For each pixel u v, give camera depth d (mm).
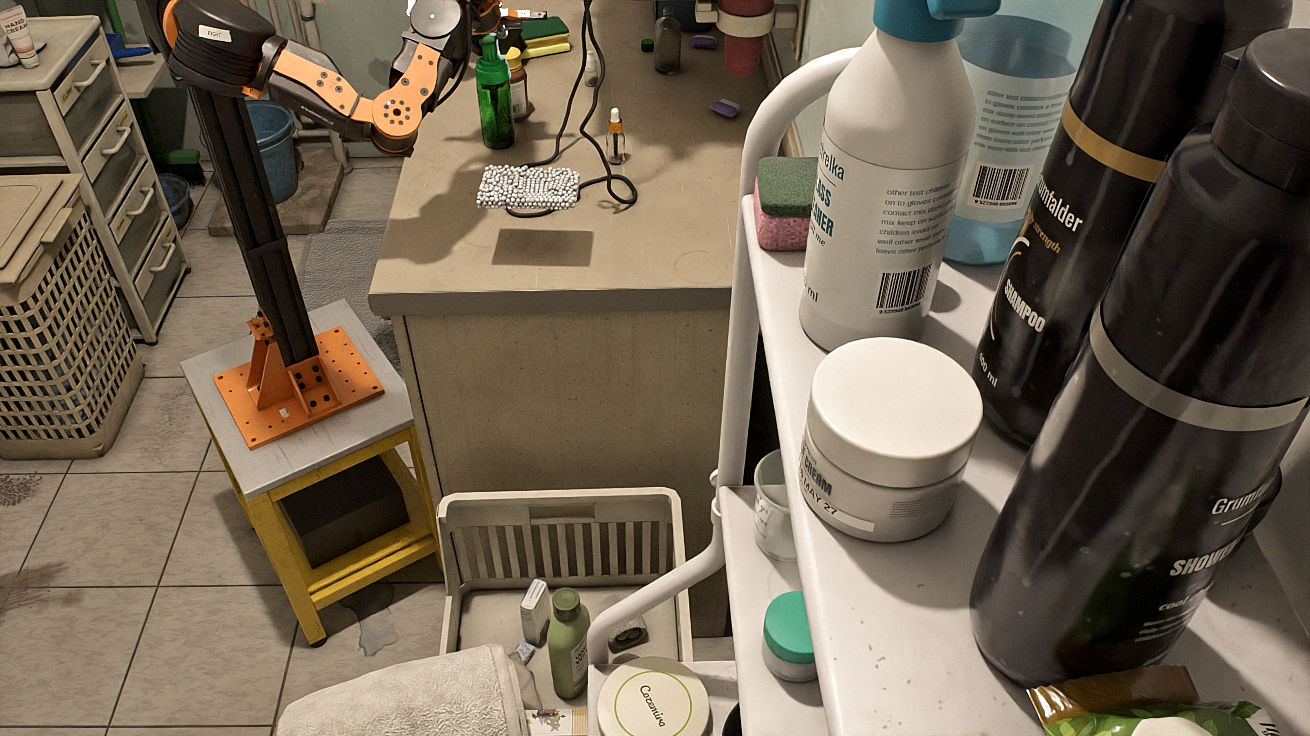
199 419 2344
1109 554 290
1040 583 314
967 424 370
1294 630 366
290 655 1910
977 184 486
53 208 2021
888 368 390
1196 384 246
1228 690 349
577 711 929
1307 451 389
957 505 409
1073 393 284
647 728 847
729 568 691
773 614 621
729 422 698
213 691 1851
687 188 1489
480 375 1439
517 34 1424
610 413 1503
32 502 2161
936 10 341
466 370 1432
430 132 1597
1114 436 270
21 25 2029
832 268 441
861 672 355
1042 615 319
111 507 2155
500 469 1582
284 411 1704
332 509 1846
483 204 1282
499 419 1503
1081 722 304
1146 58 313
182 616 1964
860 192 408
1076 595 305
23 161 2147
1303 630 366
